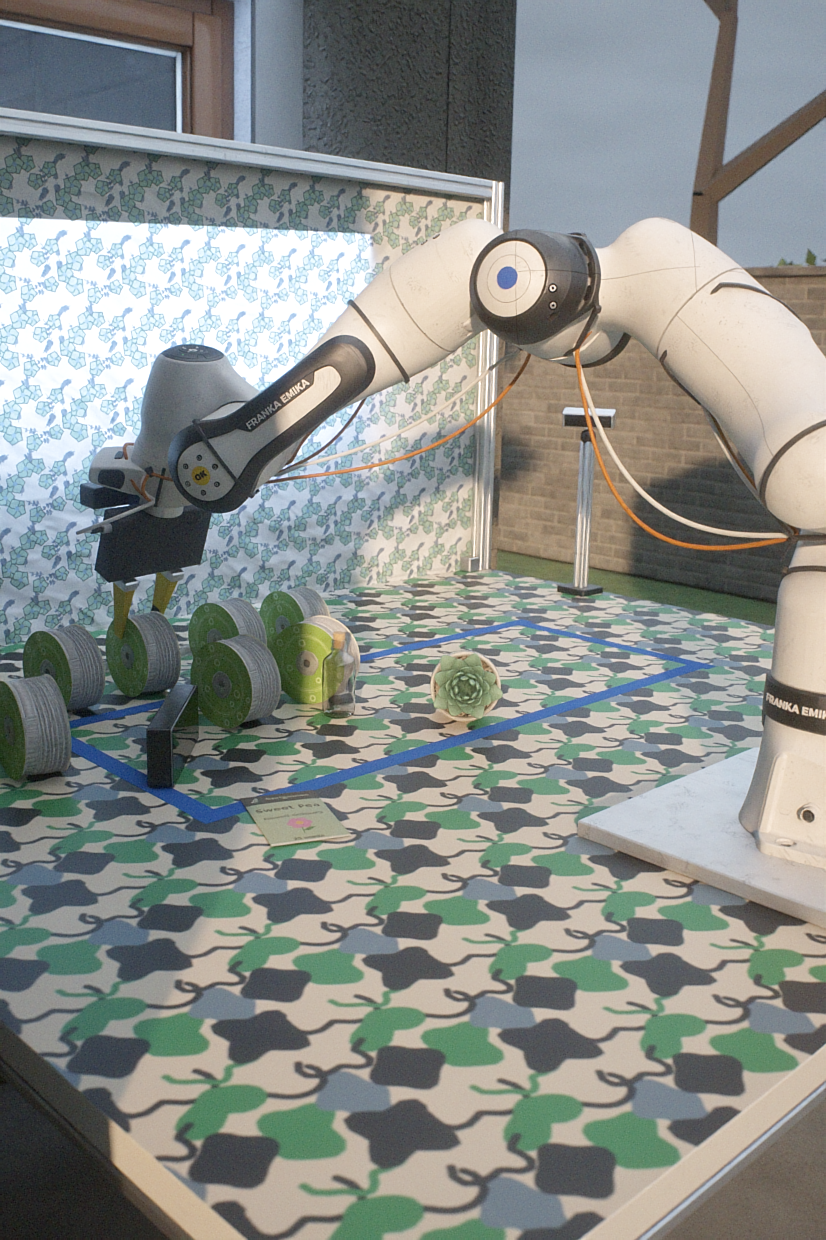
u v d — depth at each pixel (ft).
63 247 5.520
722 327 3.377
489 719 4.737
